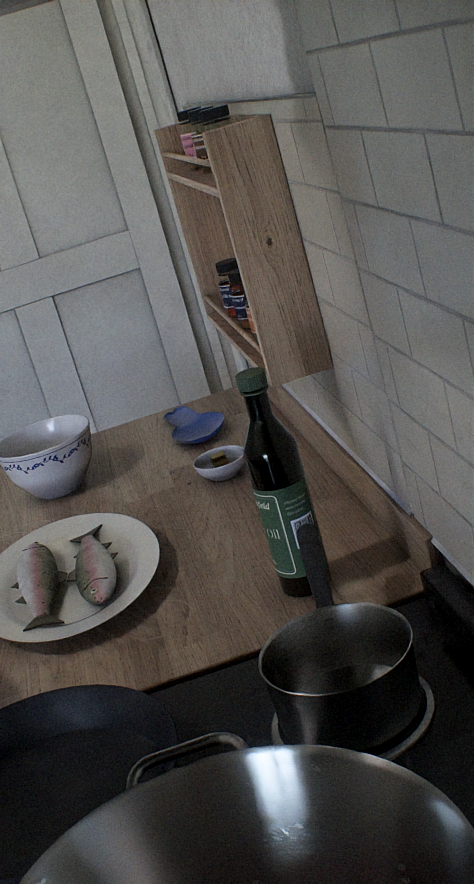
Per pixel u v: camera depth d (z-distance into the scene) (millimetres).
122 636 1188
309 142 1054
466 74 635
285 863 701
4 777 972
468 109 651
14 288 2795
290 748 684
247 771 694
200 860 700
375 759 649
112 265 2840
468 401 842
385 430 1142
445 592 1011
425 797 614
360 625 976
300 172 1132
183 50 1631
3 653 1224
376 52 776
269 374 1275
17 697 1121
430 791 610
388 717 868
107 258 2831
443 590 1016
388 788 643
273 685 880
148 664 1115
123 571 1329
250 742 945
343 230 1042
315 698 853
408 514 1145
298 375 1282
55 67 2651
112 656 1151
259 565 1261
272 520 1124
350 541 1254
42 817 900
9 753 1004
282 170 1197
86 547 1368
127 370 2952
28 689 1131
